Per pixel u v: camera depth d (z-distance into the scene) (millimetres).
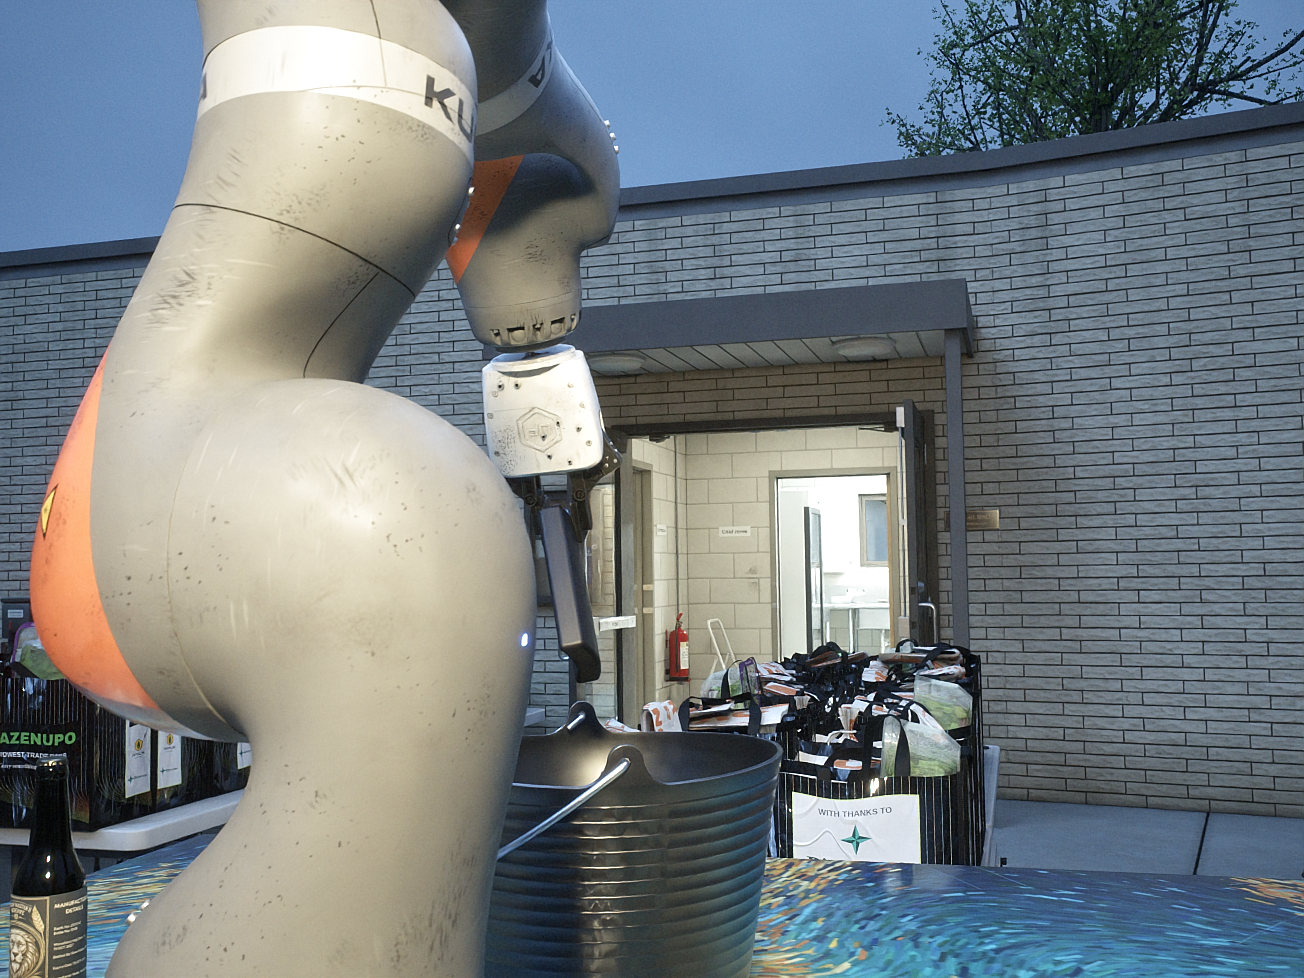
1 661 3240
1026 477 6923
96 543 529
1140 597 6632
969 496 7031
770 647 9967
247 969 495
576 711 1290
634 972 982
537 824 972
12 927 1068
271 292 572
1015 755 6871
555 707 7640
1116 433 6728
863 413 7209
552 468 1096
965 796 2115
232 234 562
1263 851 5557
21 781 2767
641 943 981
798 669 4293
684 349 6792
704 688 10096
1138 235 6733
